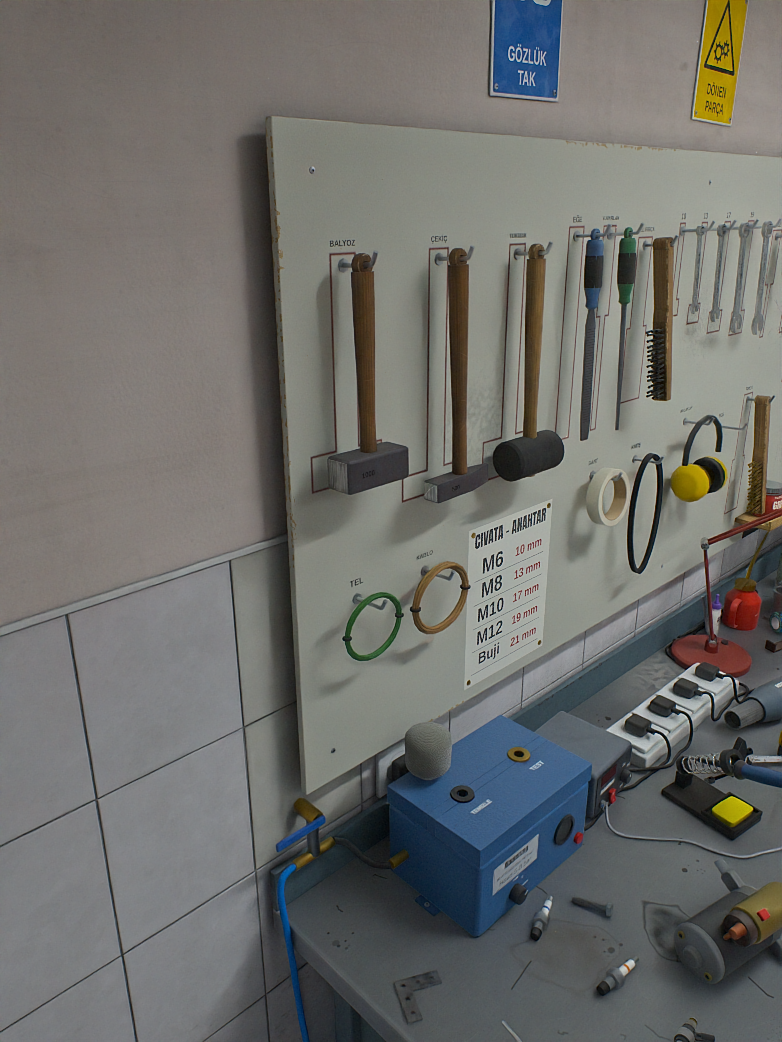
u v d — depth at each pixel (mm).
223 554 969
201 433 908
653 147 1312
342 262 938
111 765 939
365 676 1156
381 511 1092
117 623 896
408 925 1161
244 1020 1218
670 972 1089
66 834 921
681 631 1934
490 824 1123
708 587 1771
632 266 1270
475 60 1045
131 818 978
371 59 936
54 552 825
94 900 971
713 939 1051
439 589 1222
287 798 1158
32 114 709
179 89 792
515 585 1359
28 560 809
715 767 1337
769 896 1062
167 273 832
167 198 812
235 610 1006
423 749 1166
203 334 878
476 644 1325
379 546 1107
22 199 721
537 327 1147
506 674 1413
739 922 1033
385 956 1113
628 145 1264
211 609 980
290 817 1173
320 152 882
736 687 1697
